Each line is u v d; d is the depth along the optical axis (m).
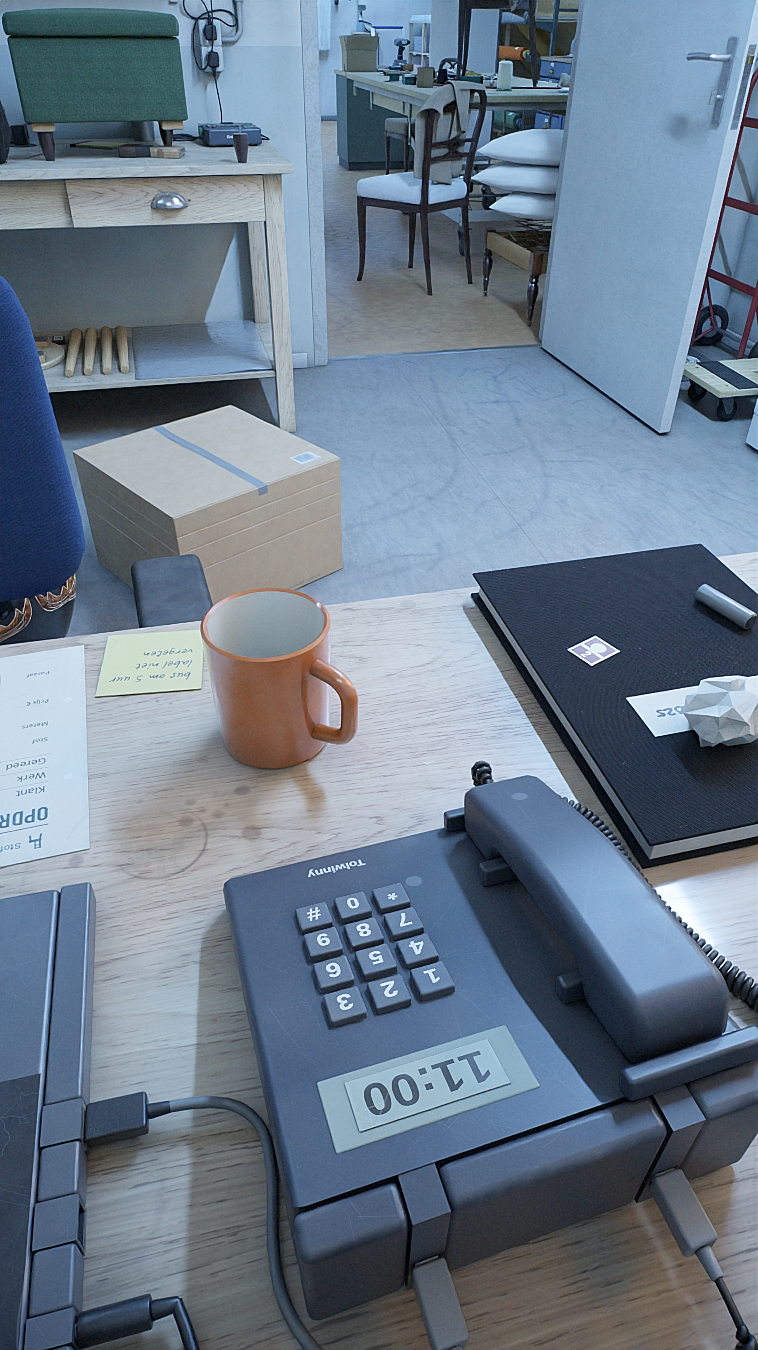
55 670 0.621
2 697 0.595
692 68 2.413
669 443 2.823
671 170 2.576
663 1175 0.325
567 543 2.277
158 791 0.526
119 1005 0.412
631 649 0.612
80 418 2.949
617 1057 0.326
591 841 0.389
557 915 0.357
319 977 0.371
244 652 0.561
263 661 0.481
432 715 0.586
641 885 0.362
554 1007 0.351
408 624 0.673
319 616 0.529
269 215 2.452
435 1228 0.286
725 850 0.491
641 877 0.368
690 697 0.529
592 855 0.380
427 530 2.327
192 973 0.426
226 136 2.612
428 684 0.613
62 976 0.403
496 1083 0.317
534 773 0.541
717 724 0.511
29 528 0.963
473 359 3.501
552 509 2.434
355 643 0.652
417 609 0.691
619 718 0.551
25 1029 0.382
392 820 0.509
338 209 6.210
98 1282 0.322
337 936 0.393
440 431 2.887
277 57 2.763
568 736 0.566
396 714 0.586
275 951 0.392
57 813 0.510
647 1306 0.317
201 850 0.489
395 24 11.075
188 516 1.752
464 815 0.456
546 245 3.807
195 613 0.814
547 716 0.584
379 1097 0.315
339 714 0.586
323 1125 0.308
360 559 2.199
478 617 0.682
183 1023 0.405
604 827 0.490
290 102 2.846
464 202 4.278
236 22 2.665
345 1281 0.290
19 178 2.224
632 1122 0.303
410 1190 0.285
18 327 0.852
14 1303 0.301
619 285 2.951
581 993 0.351
